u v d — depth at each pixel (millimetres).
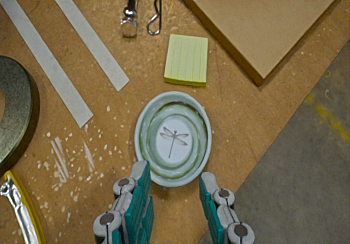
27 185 248
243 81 282
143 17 321
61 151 259
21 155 257
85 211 237
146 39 308
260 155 251
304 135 1151
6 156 241
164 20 318
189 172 231
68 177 249
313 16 290
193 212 233
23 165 255
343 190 1058
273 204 1047
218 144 257
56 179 249
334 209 1032
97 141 262
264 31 284
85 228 232
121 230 107
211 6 300
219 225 117
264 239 1000
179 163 242
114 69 291
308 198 1051
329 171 1088
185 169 237
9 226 234
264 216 1031
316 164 1101
